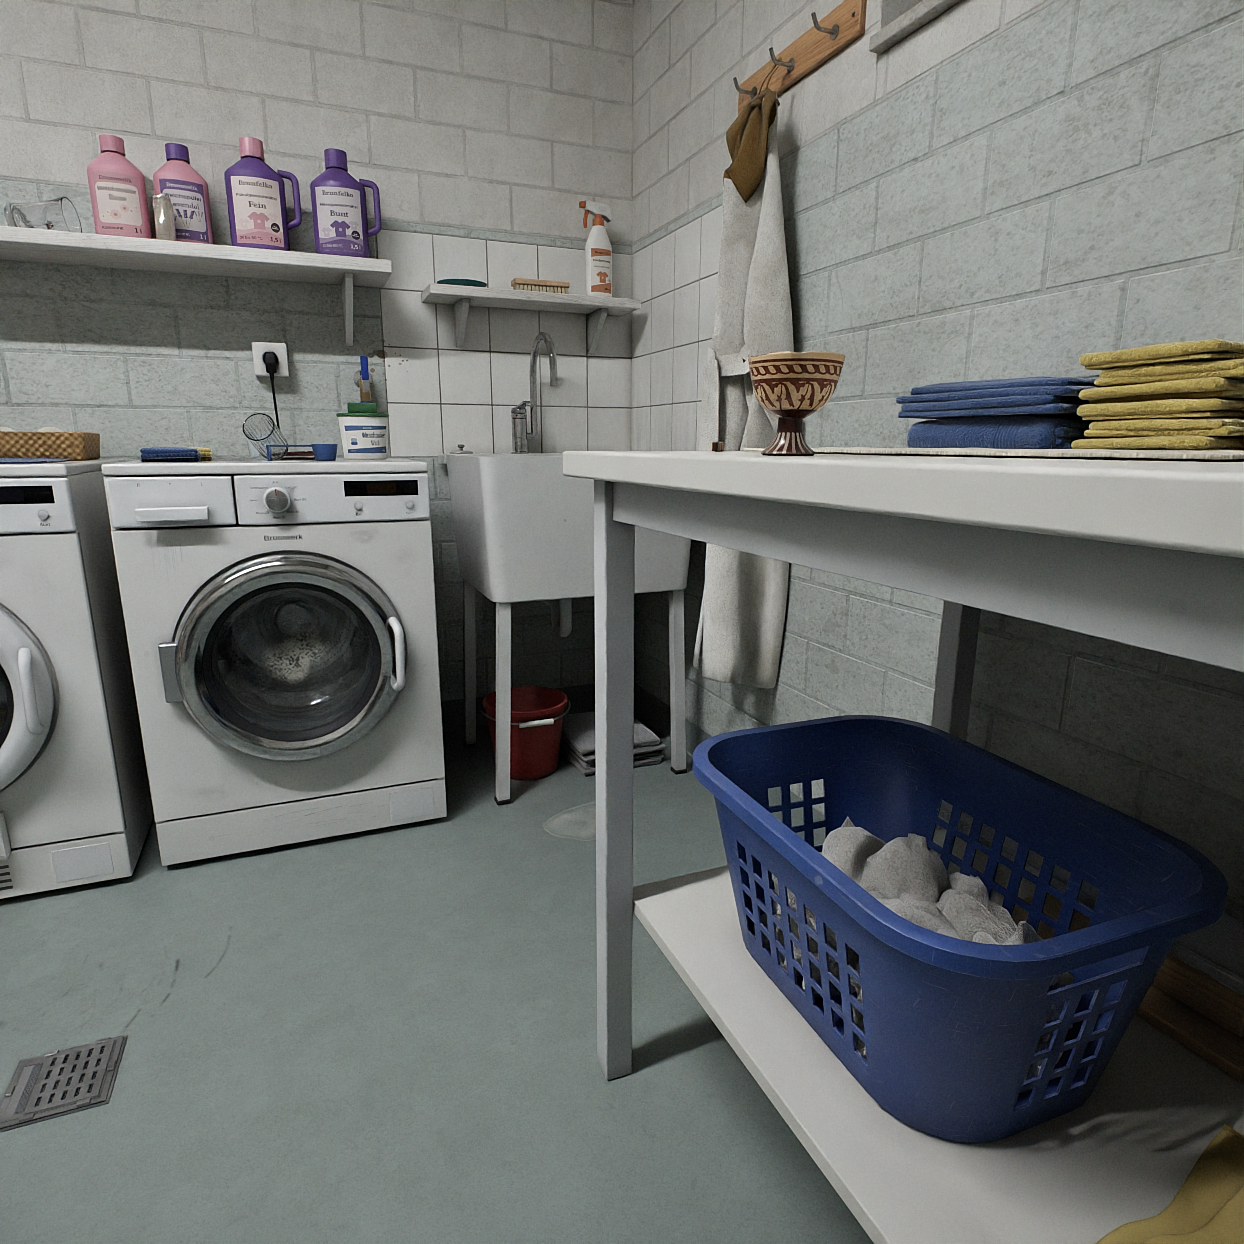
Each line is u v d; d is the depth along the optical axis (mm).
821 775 1065
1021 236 1131
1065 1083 701
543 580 1866
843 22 1413
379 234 2097
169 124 1874
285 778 1705
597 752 1027
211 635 1556
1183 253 931
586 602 2561
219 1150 1009
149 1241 894
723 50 1808
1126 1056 799
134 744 1738
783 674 1804
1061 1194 651
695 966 934
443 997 1288
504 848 1761
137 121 1850
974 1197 648
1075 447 875
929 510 409
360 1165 988
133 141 1855
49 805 1524
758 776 1029
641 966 1365
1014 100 1122
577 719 2360
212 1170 981
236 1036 1203
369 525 1658
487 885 1614
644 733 2249
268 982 1324
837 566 547
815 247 1563
